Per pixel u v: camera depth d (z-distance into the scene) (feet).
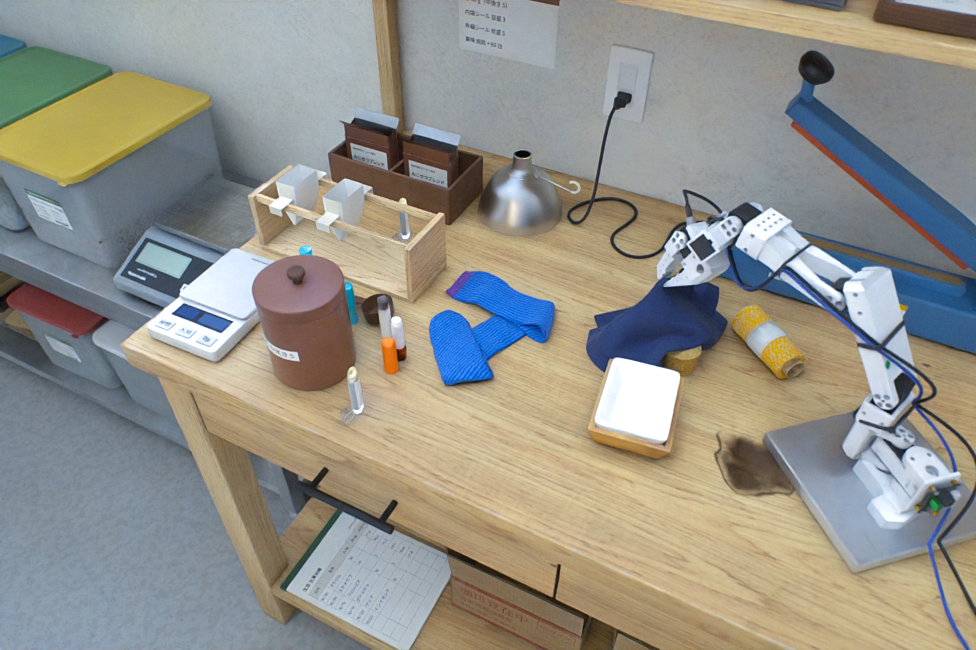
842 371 3.253
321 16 4.545
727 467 2.871
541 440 2.957
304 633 5.178
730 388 3.172
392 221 4.027
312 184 3.651
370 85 4.705
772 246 2.575
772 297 3.607
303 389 3.122
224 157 5.849
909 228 3.675
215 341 3.234
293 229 3.919
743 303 3.572
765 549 2.619
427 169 3.967
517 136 4.424
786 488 2.804
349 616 4.671
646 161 4.125
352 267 3.694
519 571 3.056
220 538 5.706
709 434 2.990
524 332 3.384
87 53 5.835
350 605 4.723
